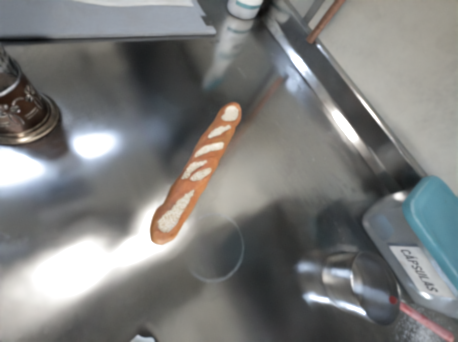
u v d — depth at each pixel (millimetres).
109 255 200
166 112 291
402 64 340
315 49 429
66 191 208
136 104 279
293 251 273
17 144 207
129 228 215
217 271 229
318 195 330
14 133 202
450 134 323
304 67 460
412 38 319
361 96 395
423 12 300
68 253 189
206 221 247
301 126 385
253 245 256
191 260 224
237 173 291
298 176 331
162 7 370
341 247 304
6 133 199
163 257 215
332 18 401
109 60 292
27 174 202
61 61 265
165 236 203
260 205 283
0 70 156
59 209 200
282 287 248
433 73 314
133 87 288
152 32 336
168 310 199
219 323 209
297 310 243
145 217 225
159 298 200
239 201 274
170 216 213
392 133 379
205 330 203
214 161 257
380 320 234
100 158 233
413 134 362
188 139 285
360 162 405
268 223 276
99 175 225
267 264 253
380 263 265
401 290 311
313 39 413
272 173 314
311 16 431
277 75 425
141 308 192
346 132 427
